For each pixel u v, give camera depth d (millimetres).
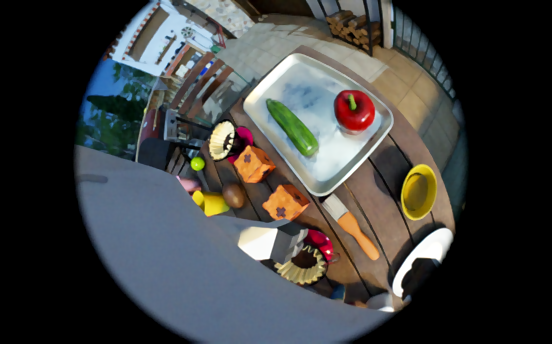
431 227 107
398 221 172
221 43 2270
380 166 217
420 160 160
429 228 111
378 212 204
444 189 102
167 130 902
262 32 1685
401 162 190
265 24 1722
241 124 426
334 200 250
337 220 238
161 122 925
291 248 55
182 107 711
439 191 113
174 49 2049
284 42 1371
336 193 260
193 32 1954
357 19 527
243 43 1890
